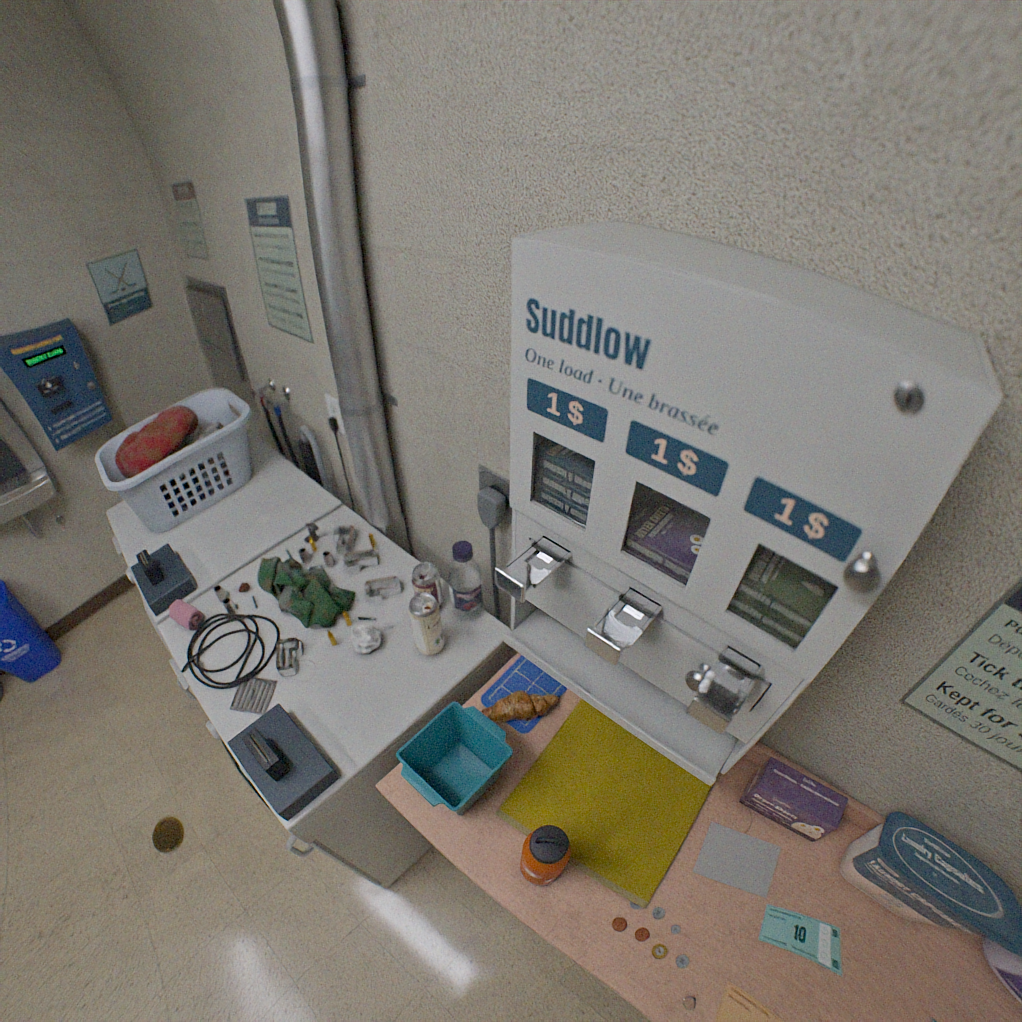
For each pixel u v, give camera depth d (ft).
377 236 2.882
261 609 3.834
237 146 3.365
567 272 1.433
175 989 3.678
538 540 2.243
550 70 1.596
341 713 3.206
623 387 1.533
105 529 6.894
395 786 2.911
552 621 2.991
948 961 2.029
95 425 5.589
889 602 1.874
